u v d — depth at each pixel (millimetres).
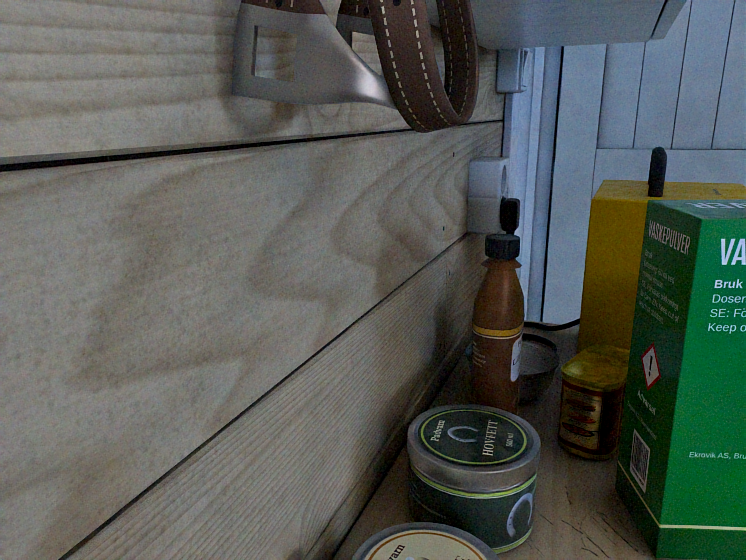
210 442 312
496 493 455
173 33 256
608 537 491
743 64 1584
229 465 327
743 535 460
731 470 446
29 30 196
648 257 478
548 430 652
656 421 462
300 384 396
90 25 217
